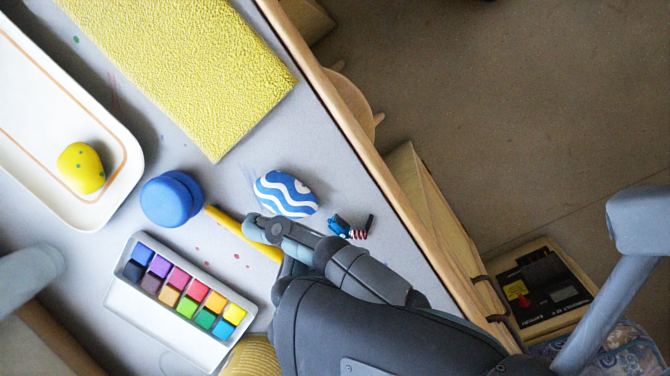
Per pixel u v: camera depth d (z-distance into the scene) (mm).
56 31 324
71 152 336
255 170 339
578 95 987
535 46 964
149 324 428
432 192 913
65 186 376
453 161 1104
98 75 332
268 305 391
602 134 1010
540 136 1039
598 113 994
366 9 1000
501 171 1091
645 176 1029
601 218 1090
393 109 1081
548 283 947
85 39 322
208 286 380
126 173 357
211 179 350
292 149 326
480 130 1061
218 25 291
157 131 341
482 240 1176
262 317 398
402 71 1040
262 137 327
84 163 337
